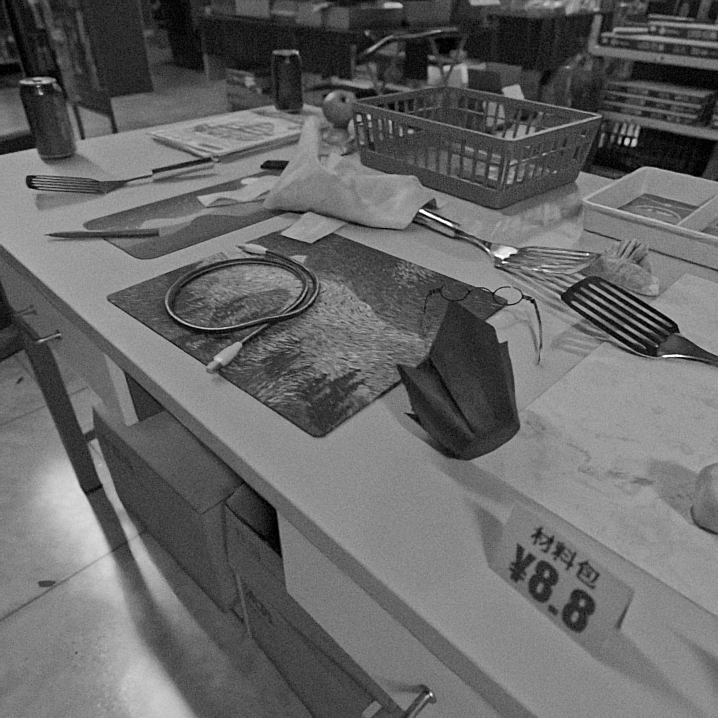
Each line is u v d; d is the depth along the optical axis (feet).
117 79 16.293
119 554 3.982
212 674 3.322
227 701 3.201
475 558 1.098
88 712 3.140
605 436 1.372
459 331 1.235
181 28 22.841
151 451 3.436
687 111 8.883
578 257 2.062
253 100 12.416
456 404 1.198
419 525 1.160
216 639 3.494
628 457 1.314
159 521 3.749
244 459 1.309
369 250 2.223
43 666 3.341
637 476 1.266
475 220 2.516
